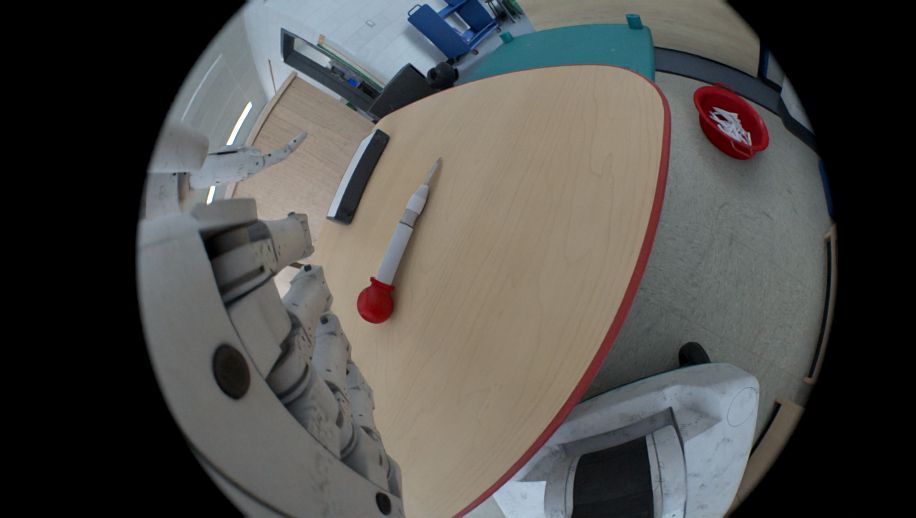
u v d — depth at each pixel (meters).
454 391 0.113
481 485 0.083
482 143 0.156
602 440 0.272
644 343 0.505
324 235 0.365
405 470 0.114
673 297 0.487
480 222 0.135
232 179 0.101
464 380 0.111
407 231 0.160
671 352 0.446
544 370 0.091
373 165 0.277
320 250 0.358
